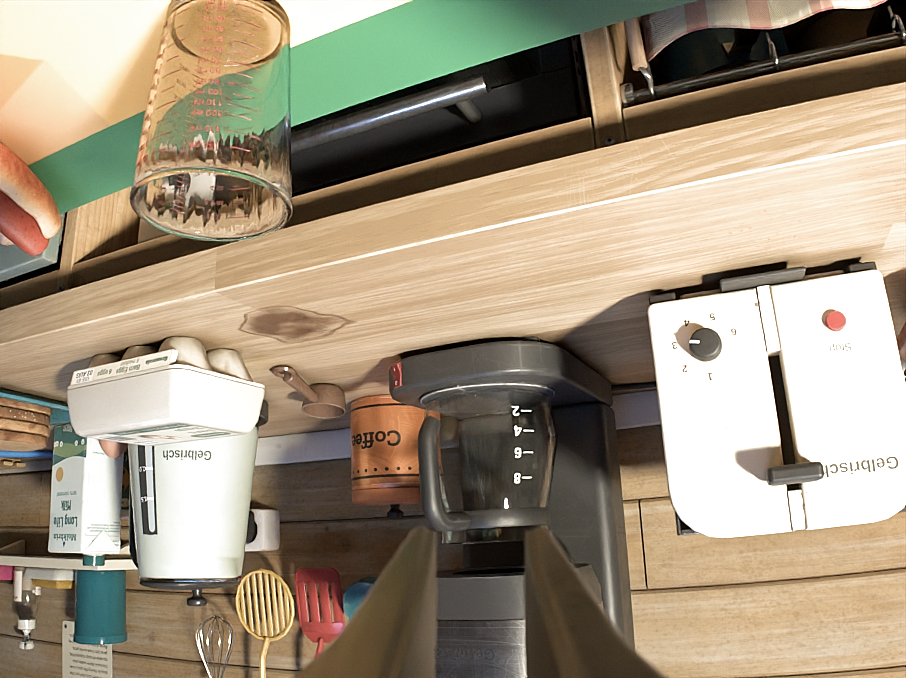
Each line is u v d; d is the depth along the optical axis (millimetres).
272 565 1105
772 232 435
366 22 293
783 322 479
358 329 594
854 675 748
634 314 591
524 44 312
